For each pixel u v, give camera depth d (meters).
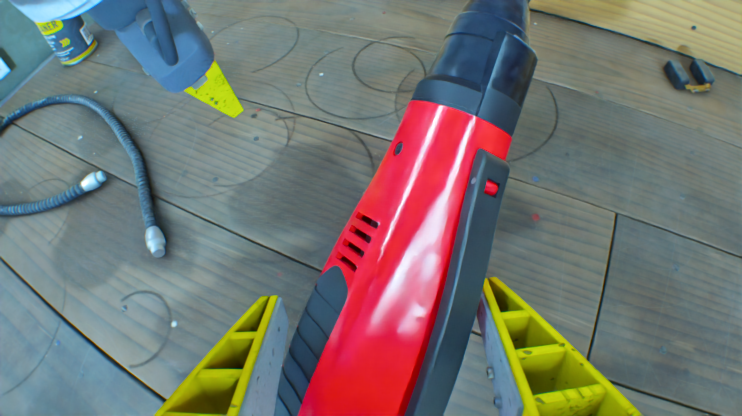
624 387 0.259
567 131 0.389
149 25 0.189
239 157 0.402
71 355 0.295
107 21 0.193
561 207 0.341
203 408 0.083
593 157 0.369
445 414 0.259
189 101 0.460
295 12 0.549
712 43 0.419
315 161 0.391
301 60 0.483
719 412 0.232
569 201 0.344
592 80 0.429
